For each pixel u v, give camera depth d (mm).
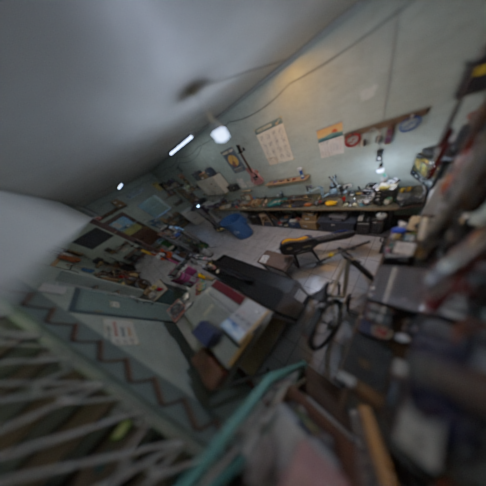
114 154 1409
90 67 462
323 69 1423
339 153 2012
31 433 857
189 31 532
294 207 2776
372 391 909
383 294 1183
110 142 1092
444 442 534
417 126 1466
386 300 1139
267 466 665
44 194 1430
